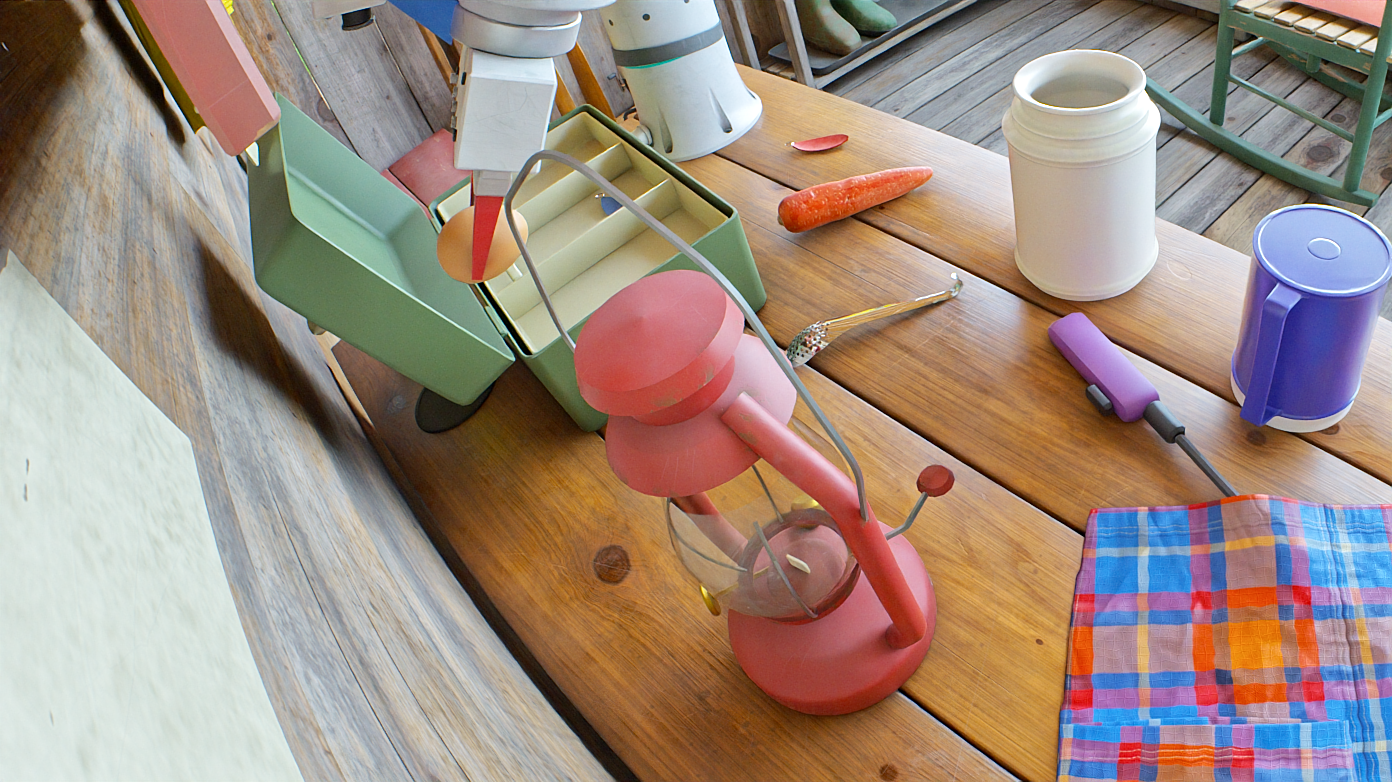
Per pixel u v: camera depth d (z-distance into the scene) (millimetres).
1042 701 504
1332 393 591
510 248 371
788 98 919
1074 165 583
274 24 1087
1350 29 1672
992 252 741
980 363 663
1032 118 580
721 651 518
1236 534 559
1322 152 2089
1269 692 503
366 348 420
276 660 180
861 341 678
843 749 483
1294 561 543
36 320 98
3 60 149
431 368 469
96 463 104
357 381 666
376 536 434
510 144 302
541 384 656
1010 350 671
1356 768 474
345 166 567
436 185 1371
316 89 1258
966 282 718
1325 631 526
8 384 78
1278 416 613
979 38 2469
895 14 2432
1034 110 575
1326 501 589
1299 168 1958
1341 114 2206
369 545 383
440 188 1362
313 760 160
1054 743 489
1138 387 617
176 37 100
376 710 237
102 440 111
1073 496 591
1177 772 472
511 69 286
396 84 1435
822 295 711
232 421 293
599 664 508
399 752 229
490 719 367
